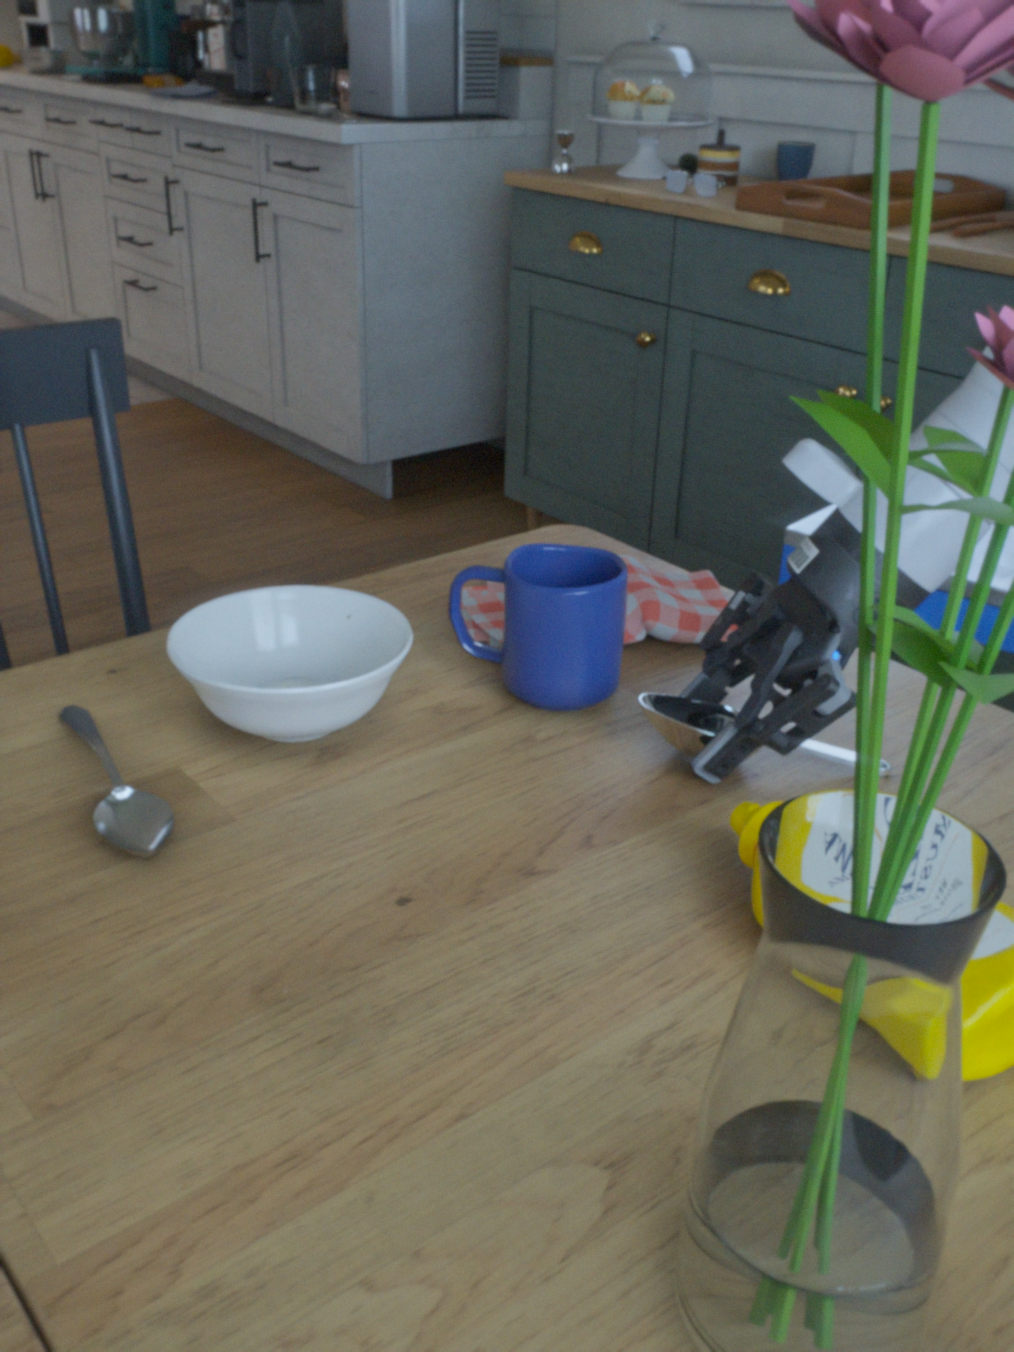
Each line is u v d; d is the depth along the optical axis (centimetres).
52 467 361.3
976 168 249.8
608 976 64.1
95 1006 61.2
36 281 480.4
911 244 29.1
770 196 233.6
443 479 362.0
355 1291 48.1
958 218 224.2
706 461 263.7
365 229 312.2
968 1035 55.5
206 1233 50.2
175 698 88.1
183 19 414.2
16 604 280.2
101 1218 50.7
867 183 262.9
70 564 300.6
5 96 454.6
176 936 65.9
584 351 283.0
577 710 88.2
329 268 325.6
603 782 80.1
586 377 284.7
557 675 86.0
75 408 128.2
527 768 81.3
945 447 33.8
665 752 83.5
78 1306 47.3
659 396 267.9
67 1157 53.3
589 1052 59.4
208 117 343.6
